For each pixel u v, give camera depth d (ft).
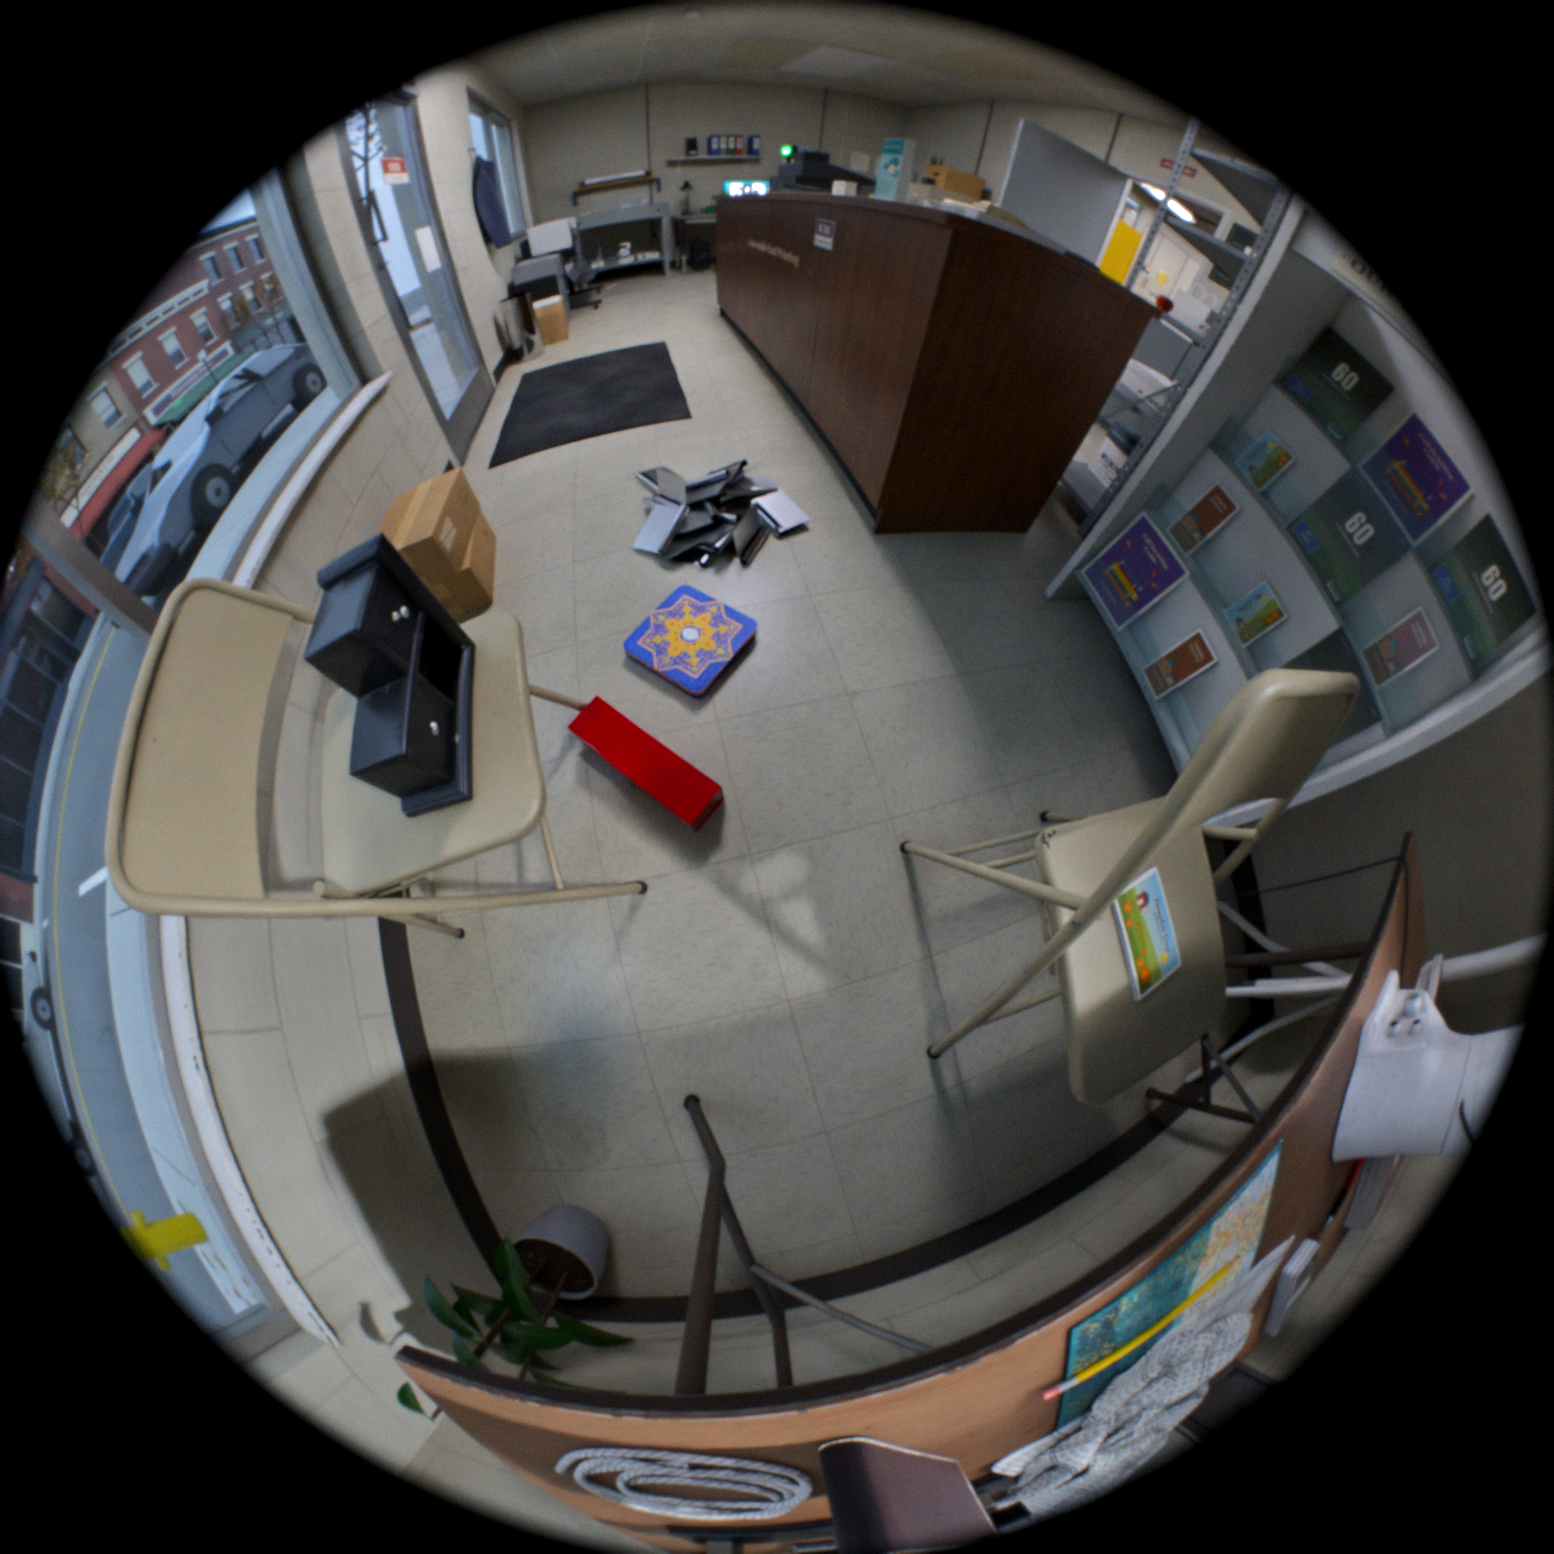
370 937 2.226
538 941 2.723
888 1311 1.453
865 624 3.600
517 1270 1.208
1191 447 1.810
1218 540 2.087
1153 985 1.373
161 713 0.576
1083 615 3.861
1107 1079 1.278
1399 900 0.491
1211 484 1.907
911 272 1.653
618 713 2.934
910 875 2.984
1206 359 1.507
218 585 0.795
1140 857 0.941
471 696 1.641
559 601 3.569
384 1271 0.800
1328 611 1.309
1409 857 0.552
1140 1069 1.282
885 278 1.900
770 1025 2.646
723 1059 2.561
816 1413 0.203
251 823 0.911
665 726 3.237
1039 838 1.630
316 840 1.925
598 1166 2.239
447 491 2.708
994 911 2.923
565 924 2.773
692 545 3.625
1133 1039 1.329
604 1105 2.401
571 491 4.073
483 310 4.007
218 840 0.755
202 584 0.713
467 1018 2.499
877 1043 2.626
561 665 3.366
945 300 1.664
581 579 3.652
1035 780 3.247
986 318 1.769
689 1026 2.619
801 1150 2.369
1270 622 1.838
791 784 3.145
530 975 2.646
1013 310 1.666
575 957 2.710
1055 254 1.106
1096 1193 1.816
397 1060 2.015
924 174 4.648
